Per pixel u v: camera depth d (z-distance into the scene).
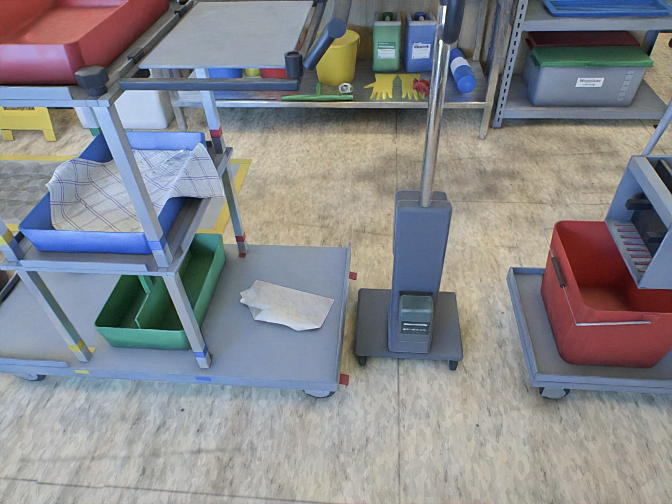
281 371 1.264
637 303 1.382
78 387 1.449
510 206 2.005
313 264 1.553
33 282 1.092
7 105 0.764
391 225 1.944
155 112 2.529
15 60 0.758
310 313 1.403
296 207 2.054
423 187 0.995
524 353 1.342
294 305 1.428
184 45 0.844
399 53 2.490
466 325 1.564
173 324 1.388
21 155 2.448
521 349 1.489
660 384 1.217
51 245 1.048
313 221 1.981
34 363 1.295
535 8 2.232
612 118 2.388
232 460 1.269
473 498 1.179
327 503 1.183
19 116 2.496
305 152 2.375
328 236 1.909
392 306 1.255
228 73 2.466
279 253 1.597
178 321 1.396
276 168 2.280
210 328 1.378
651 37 2.528
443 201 1.041
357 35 2.398
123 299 1.412
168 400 1.405
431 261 1.127
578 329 1.179
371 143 2.414
